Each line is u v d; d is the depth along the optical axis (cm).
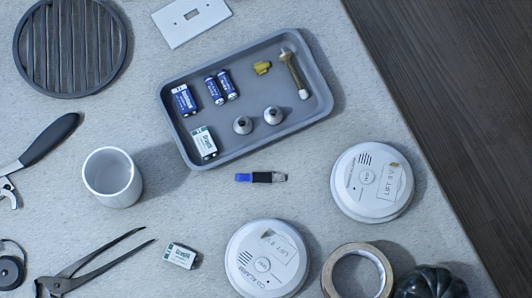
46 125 136.5
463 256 131.6
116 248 131.8
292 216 133.2
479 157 229.6
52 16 141.0
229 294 130.2
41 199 133.6
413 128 231.5
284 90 137.7
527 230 224.9
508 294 220.9
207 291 130.3
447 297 122.4
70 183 134.3
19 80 138.3
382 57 236.4
